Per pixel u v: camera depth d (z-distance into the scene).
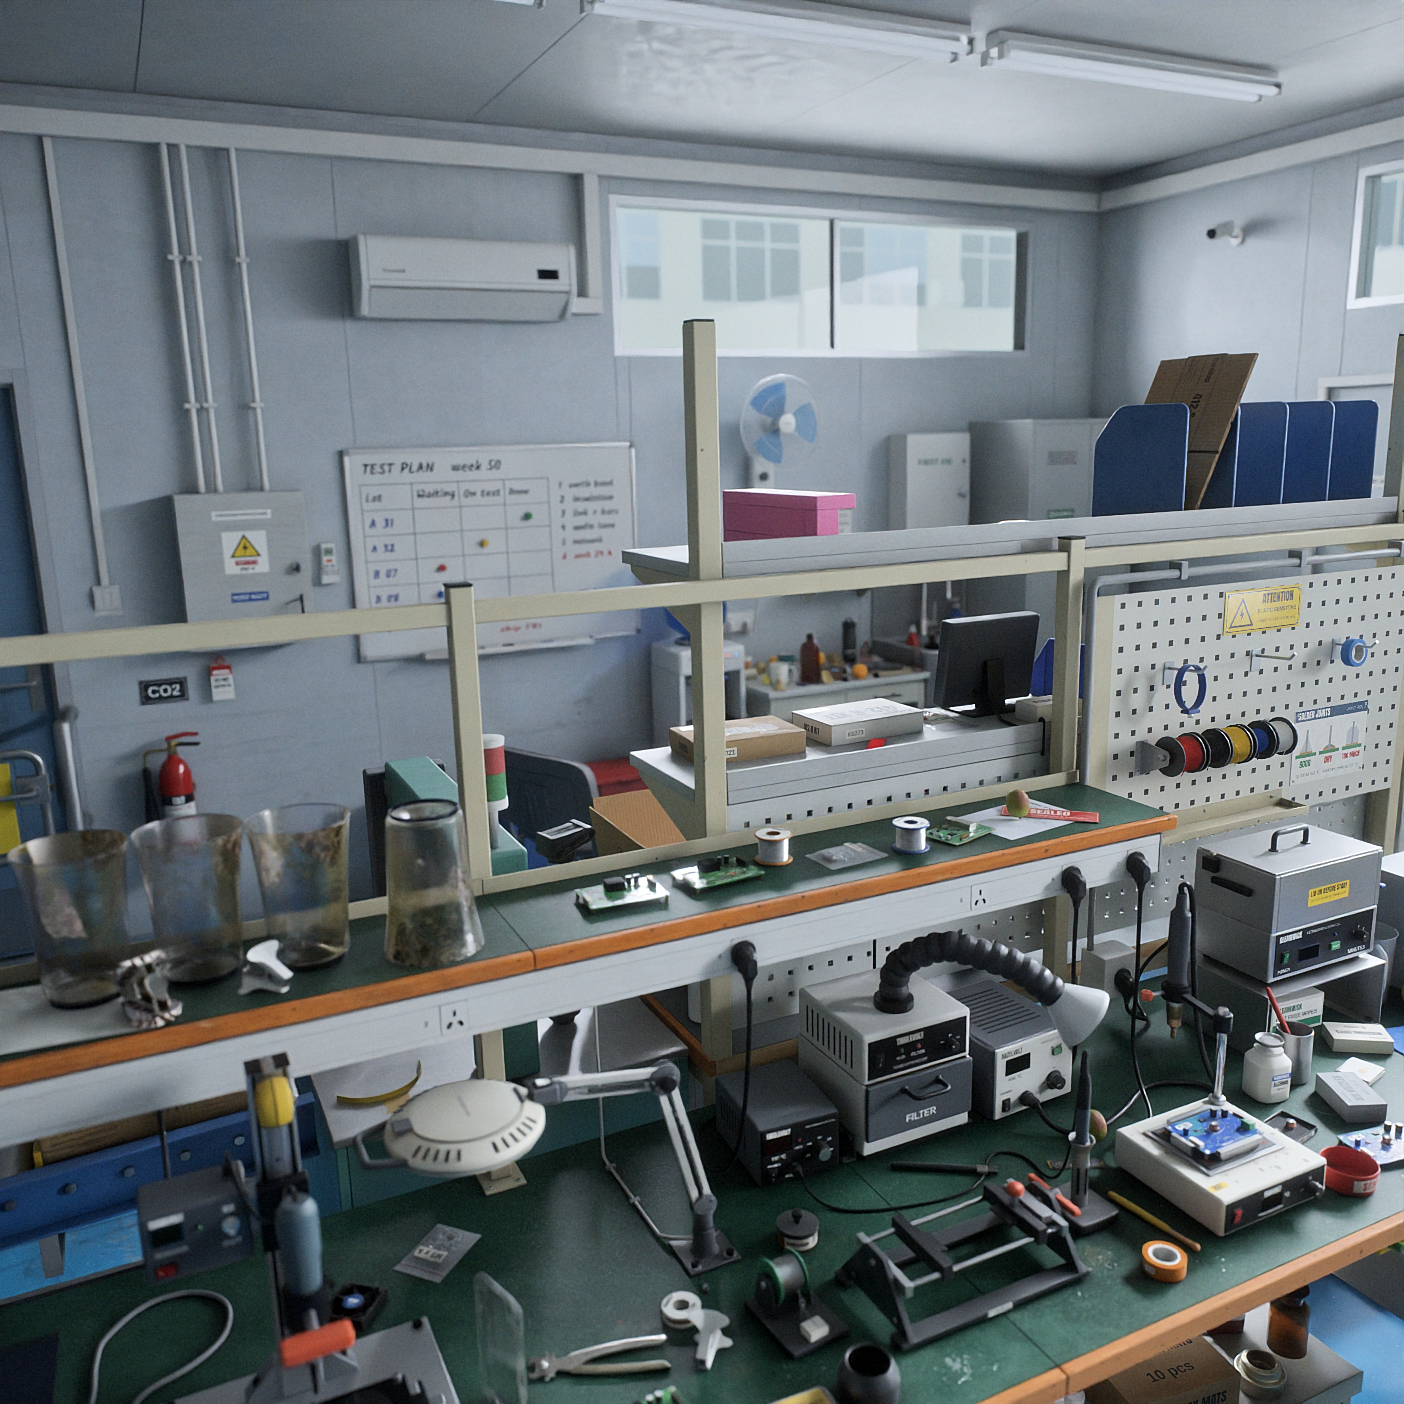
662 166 4.903
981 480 5.816
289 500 4.418
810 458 5.506
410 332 4.637
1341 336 4.894
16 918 4.436
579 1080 1.448
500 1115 1.372
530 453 4.915
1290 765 2.342
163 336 4.272
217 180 4.257
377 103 4.298
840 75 4.100
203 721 4.563
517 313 4.691
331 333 4.514
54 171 4.028
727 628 5.436
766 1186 1.719
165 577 4.416
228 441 4.426
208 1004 1.346
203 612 4.358
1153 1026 2.146
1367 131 4.646
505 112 4.459
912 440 5.550
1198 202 5.438
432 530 4.798
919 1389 1.349
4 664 1.355
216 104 4.211
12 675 4.289
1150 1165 1.671
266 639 1.473
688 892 1.639
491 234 4.704
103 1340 1.445
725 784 1.847
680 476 5.240
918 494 5.618
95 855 1.398
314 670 4.709
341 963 1.443
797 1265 1.463
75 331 4.138
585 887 1.666
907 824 1.772
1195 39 3.809
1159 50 3.912
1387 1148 1.754
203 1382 1.385
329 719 4.768
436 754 4.986
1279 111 4.727
